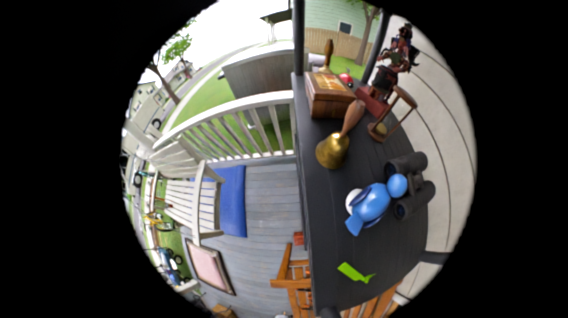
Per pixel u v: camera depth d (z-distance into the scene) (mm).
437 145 122
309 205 146
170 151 347
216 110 464
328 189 155
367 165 170
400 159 135
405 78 170
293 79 293
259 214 981
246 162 1215
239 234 847
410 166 119
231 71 523
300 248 841
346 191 153
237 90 712
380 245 109
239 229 868
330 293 75
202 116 459
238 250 786
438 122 100
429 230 103
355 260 103
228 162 1215
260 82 730
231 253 755
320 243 122
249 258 758
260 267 718
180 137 333
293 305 267
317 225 133
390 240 109
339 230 128
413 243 88
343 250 114
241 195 1020
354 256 107
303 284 270
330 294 73
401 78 189
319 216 139
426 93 109
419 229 99
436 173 130
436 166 131
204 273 473
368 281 75
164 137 439
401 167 121
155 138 501
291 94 480
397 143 193
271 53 504
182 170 530
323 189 155
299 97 244
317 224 134
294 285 267
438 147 119
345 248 116
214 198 623
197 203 398
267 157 1127
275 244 855
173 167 480
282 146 961
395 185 77
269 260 769
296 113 220
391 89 164
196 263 521
